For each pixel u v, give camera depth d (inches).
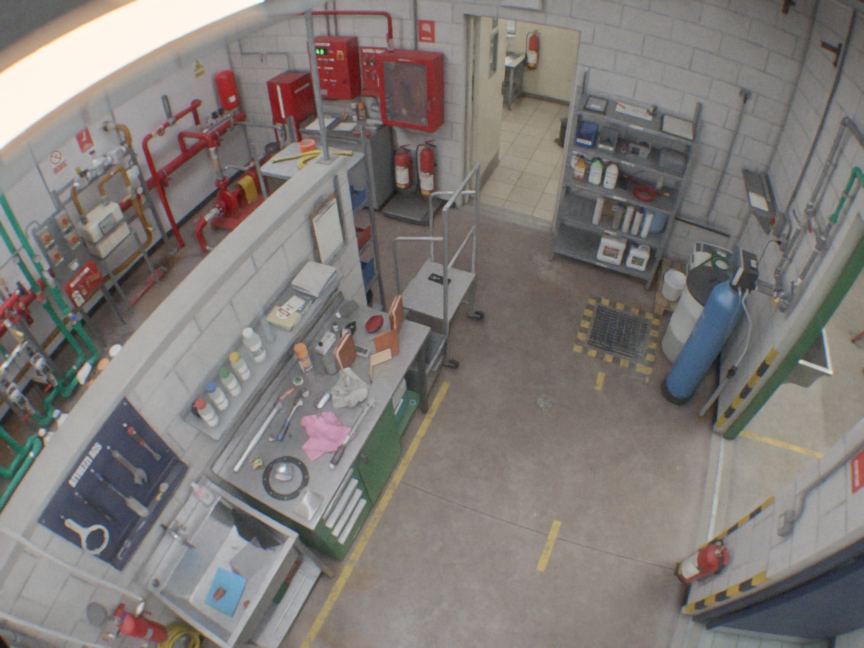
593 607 95.83
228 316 77.85
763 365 103.18
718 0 102.40
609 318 159.56
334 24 157.13
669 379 133.45
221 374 71.52
